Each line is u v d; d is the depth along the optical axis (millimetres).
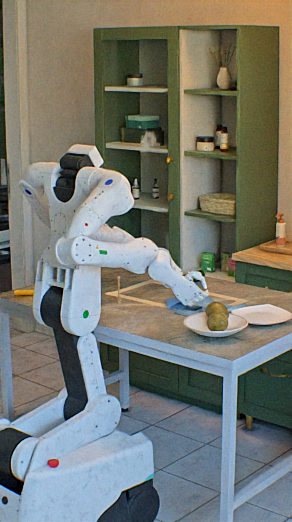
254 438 4030
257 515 3346
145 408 4394
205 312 3239
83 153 3030
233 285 3758
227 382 2914
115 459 3060
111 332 3220
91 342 3150
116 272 3992
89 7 4820
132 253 2876
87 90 4944
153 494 3242
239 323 3159
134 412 4347
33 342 5384
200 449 3931
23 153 5317
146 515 3231
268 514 3351
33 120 5288
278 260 3784
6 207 7063
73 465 2978
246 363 2936
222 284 3776
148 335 3135
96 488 3008
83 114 4998
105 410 3206
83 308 3046
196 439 4034
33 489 2907
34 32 5150
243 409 4048
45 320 3106
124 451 3090
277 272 3789
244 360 2924
